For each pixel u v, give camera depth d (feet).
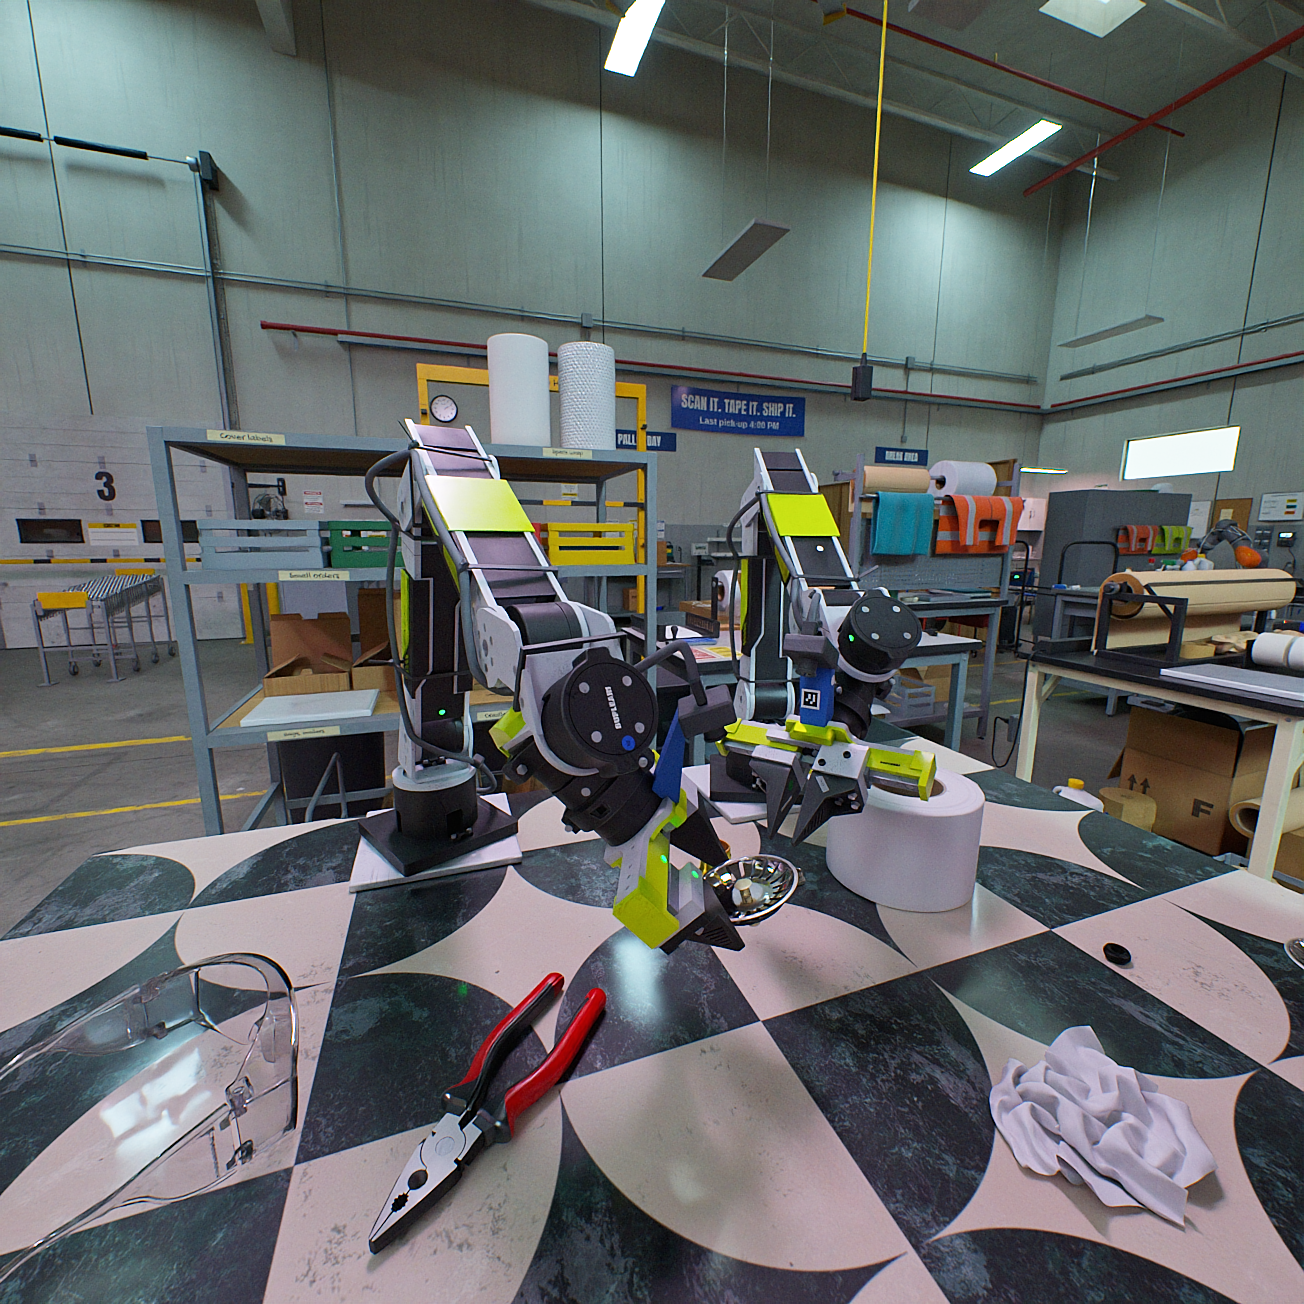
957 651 7.240
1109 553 22.218
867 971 1.650
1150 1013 1.502
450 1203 1.070
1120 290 33.101
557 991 1.550
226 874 2.117
